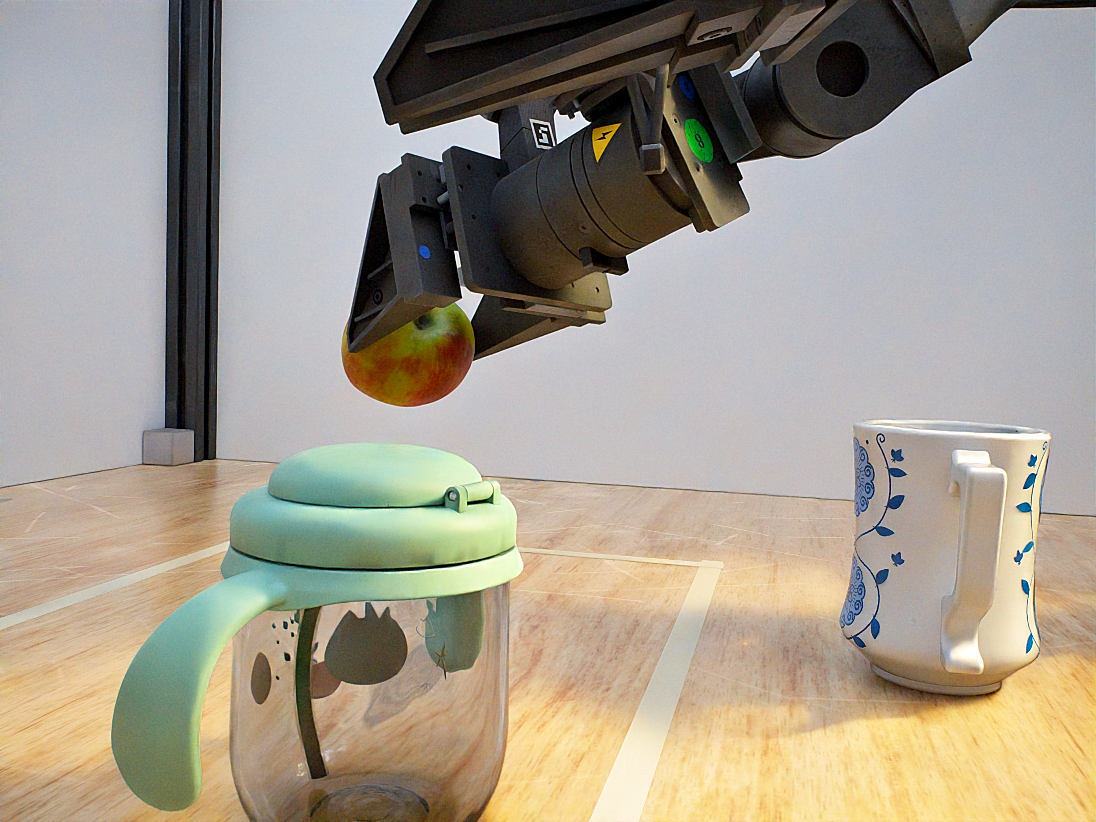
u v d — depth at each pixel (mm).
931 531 397
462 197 467
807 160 948
